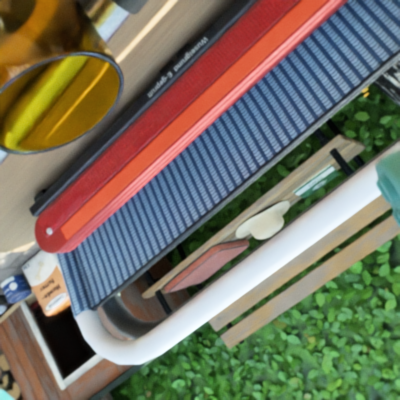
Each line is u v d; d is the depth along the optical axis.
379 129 2.687
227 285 0.430
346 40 0.425
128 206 0.541
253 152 0.457
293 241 0.402
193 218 0.483
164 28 0.408
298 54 0.452
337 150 2.265
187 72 0.429
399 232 2.471
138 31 0.394
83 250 0.567
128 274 0.519
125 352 0.483
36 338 2.833
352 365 2.814
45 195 0.494
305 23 0.383
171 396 3.390
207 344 3.261
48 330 3.277
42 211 0.501
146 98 0.442
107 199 0.463
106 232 0.552
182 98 0.429
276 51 0.394
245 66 0.403
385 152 0.375
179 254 3.059
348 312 2.789
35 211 0.499
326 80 0.428
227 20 0.408
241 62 0.405
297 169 2.253
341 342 2.820
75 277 0.554
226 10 0.431
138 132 0.449
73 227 0.480
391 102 2.701
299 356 2.963
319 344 2.887
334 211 0.387
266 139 0.452
